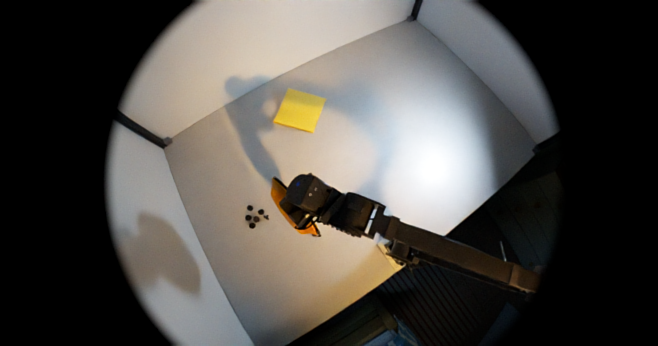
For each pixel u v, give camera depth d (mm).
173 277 542
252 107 939
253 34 725
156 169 757
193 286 600
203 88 796
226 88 868
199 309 560
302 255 768
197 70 713
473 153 877
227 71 799
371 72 991
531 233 1318
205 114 917
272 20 717
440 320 1485
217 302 658
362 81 976
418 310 1510
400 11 1020
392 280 1573
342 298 728
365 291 734
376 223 343
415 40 1057
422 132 903
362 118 921
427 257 537
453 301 1521
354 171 855
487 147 886
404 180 845
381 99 948
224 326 611
